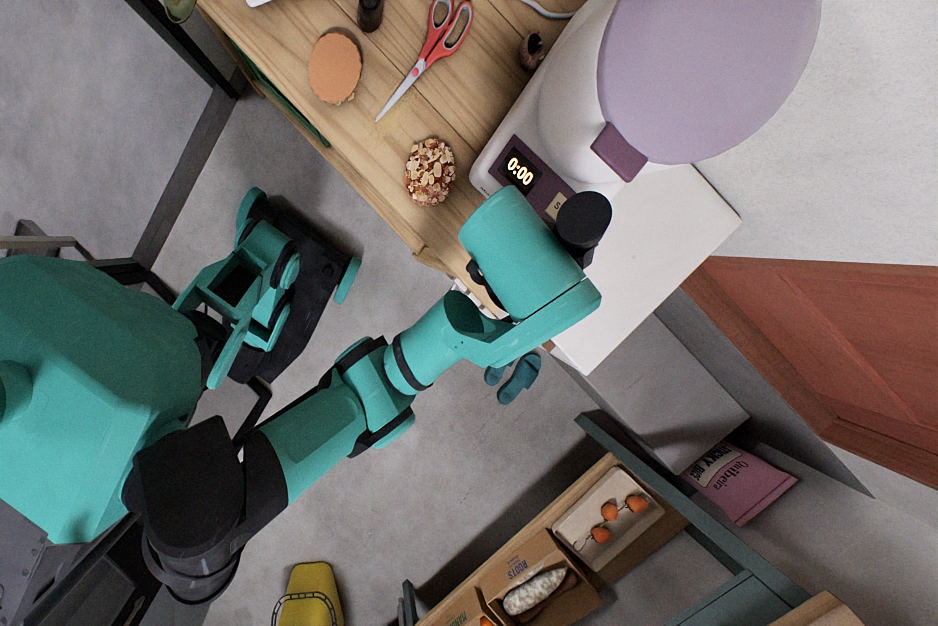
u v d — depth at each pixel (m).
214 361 0.684
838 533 0.971
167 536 0.263
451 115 0.541
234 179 1.463
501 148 0.467
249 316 0.742
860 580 0.899
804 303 0.745
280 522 1.783
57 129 1.548
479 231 0.286
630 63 0.316
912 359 0.659
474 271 0.294
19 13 1.470
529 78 0.515
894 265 0.498
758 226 0.619
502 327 0.332
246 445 0.355
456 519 1.614
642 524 1.230
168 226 1.551
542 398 1.436
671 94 0.312
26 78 1.524
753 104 0.304
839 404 0.883
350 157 0.578
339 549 1.757
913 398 0.719
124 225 1.589
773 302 0.805
